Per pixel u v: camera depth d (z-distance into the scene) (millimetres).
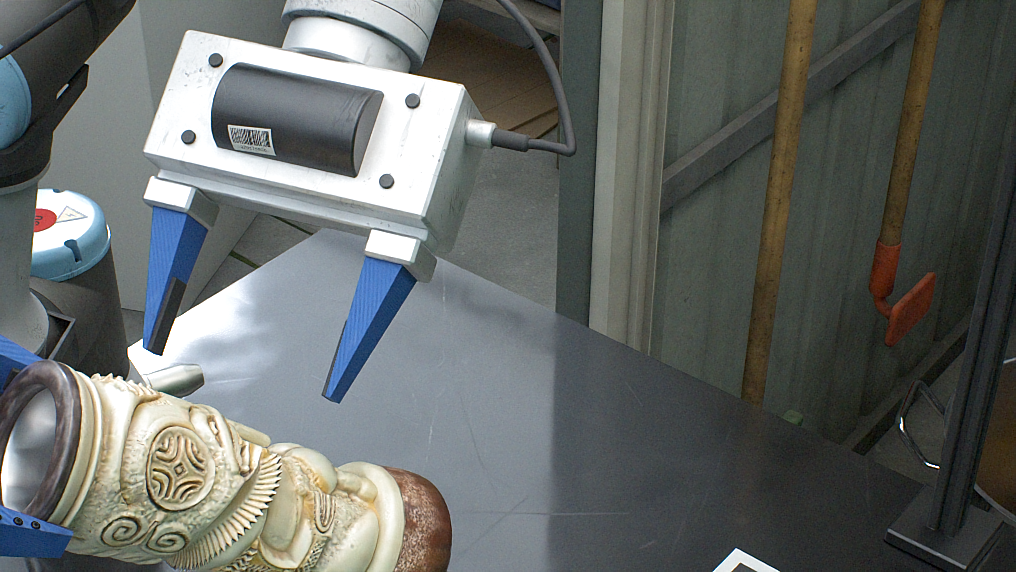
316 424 1190
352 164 634
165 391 1148
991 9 2217
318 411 1203
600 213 1490
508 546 1088
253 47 667
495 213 3012
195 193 667
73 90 861
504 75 3420
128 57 2454
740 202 1803
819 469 1154
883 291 2068
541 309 1310
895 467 2440
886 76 2014
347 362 637
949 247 2467
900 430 1973
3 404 610
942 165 2312
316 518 644
